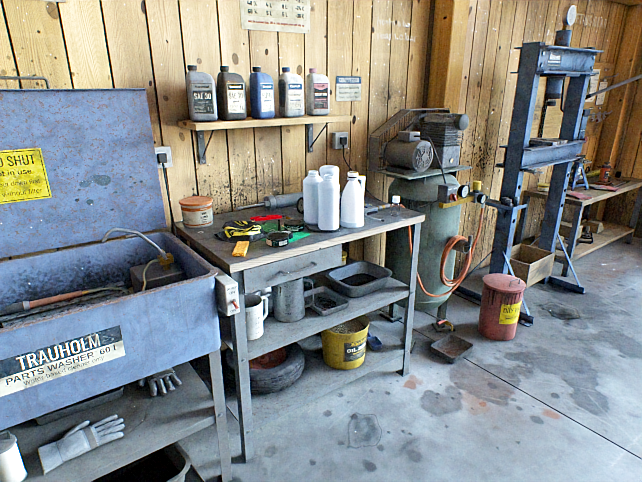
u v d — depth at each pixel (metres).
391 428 1.895
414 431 1.878
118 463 1.339
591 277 3.377
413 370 2.280
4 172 1.398
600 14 3.563
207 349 1.402
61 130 1.469
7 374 1.068
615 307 2.921
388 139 2.511
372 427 1.900
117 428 1.434
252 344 1.637
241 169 1.998
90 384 1.202
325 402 2.051
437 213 2.191
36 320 1.074
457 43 2.429
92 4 1.487
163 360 1.317
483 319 2.567
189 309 1.322
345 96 2.233
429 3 2.407
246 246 1.525
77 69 1.513
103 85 1.574
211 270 1.362
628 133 4.146
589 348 2.467
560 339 2.555
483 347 2.479
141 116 1.611
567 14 2.461
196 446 1.802
